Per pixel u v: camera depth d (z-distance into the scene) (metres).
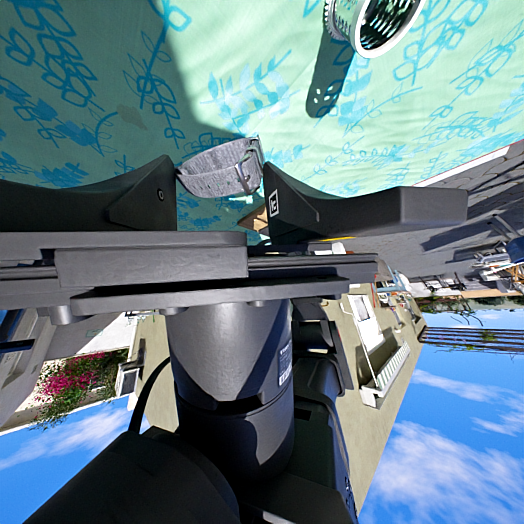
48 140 0.229
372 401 1.886
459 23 0.153
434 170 0.331
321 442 0.080
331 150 0.272
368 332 3.026
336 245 2.248
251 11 0.139
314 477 0.068
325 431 0.085
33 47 0.150
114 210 0.052
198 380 0.055
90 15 0.136
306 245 0.084
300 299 0.324
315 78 0.184
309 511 0.053
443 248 2.903
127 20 0.140
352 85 0.192
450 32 0.158
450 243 2.643
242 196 0.370
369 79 0.187
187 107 0.202
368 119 0.229
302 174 0.319
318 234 0.064
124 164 0.273
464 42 0.164
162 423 2.188
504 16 0.150
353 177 0.335
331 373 0.221
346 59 0.171
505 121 0.244
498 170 1.110
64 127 0.215
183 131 0.229
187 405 0.059
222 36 0.151
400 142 0.266
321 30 0.151
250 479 0.059
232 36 0.152
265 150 0.265
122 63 0.163
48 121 0.207
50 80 0.172
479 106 0.222
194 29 0.146
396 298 5.829
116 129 0.221
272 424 0.061
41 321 3.128
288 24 0.147
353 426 1.676
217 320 0.051
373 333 3.223
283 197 0.090
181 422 0.064
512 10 0.147
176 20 0.141
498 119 0.240
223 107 0.204
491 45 0.168
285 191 0.086
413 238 2.305
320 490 0.061
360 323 2.873
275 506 0.053
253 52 0.162
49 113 0.199
